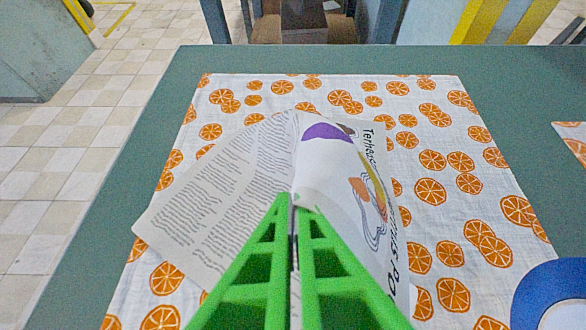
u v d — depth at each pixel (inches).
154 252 7.56
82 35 67.16
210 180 8.95
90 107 57.29
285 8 44.43
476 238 7.72
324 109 11.10
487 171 9.11
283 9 44.21
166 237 7.68
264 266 2.48
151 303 6.77
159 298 6.84
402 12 29.59
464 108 11.08
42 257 37.95
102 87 61.45
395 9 28.02
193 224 7.98
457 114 10.86
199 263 7.32
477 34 17.57
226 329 2.00
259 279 2.54
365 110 11.06
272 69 12.94
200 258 7.40
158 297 6.86
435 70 12.77
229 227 7.95
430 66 12.97
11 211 42.41
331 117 10.73
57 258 37.85
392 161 9.43
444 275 7.12
